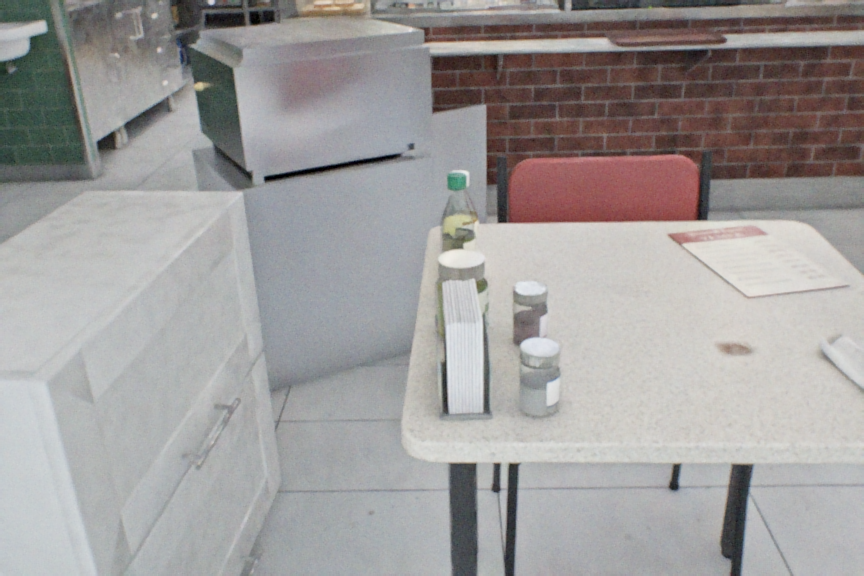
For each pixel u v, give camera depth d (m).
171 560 1.402
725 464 2.028
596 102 3.484
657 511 1.877
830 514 1.851
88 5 4.517
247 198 2.159
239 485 1.730
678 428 0.910
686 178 1.614
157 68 5.610
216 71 2.185
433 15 3.359
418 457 0.913
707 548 1.764
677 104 3.481
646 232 1.462
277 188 2.190
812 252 1.356
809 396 0.961
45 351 1.084
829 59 3.390
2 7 4.098
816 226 3.498
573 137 3.549
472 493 0.990
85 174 4.454
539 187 1.626
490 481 1.994
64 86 4.259
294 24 2.480
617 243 1.418
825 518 1.839
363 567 1.743
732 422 0.917
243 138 2.097
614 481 1.980
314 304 2.374
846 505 1.877
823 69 3.408
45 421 1.037
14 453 1.067
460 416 0.937
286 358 2.393
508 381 1.012
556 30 3.363
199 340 1.503
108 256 1.389
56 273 1.328
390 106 2.266
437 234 1.485
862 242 3.319
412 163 2.365
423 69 2.275
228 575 1.658
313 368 2.451
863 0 3.380
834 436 0.887
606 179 1.618
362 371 2.496
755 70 3.415
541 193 1.629
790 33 3.275
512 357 1.066
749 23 3.337
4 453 1.069
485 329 0.957
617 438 0.896
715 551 1.755
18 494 1.097
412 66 2.255
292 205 2.229
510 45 3.224
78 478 1.092
